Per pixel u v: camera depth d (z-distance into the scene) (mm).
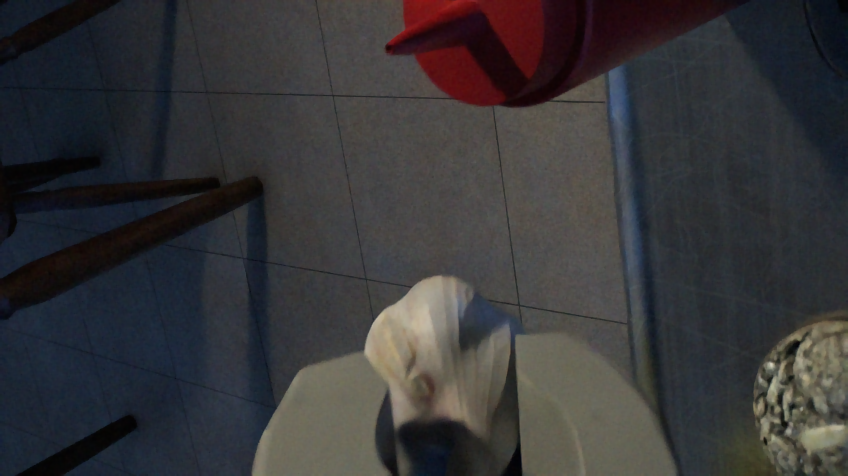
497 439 260
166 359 2440
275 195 1996
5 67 2448
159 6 2022
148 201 2268
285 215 1998
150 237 1815
